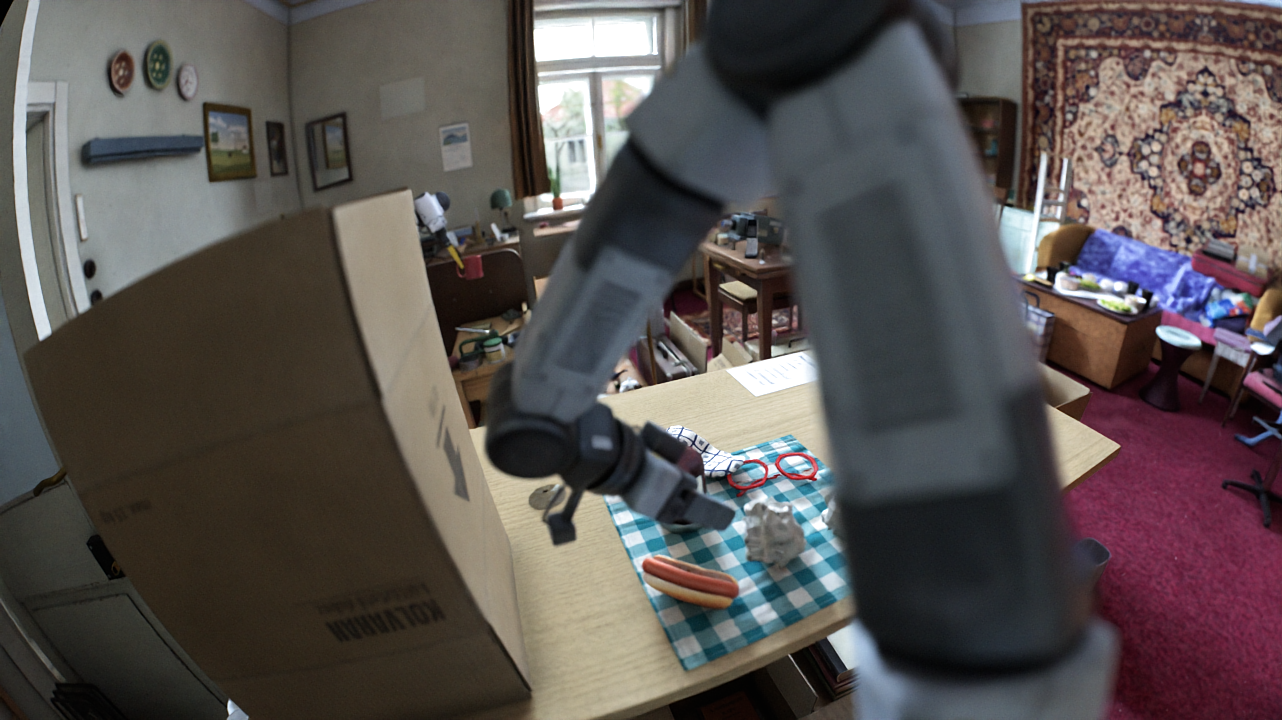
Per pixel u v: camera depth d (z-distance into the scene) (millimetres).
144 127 712
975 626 125
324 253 210
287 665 275
